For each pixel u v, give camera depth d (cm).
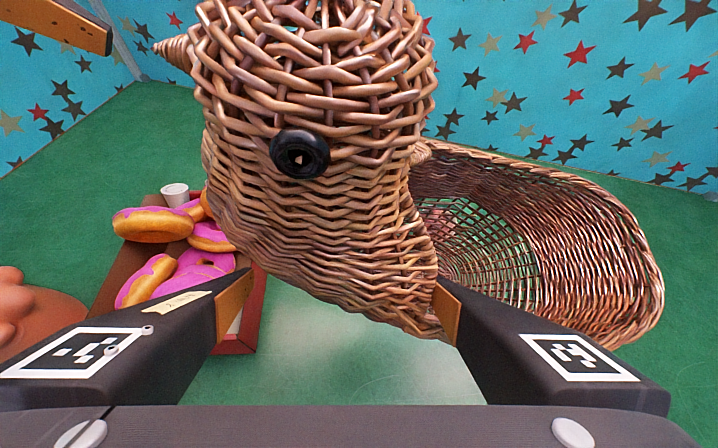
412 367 45.5
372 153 7.4
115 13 71.8
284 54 5.8
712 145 63.9
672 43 51.5
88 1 69.0
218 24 6.3
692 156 66.9
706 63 52.7
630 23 50.7
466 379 45.1
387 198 10.2
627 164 72.3
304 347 46.1
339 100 6.0
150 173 64.9
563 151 73.5
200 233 46.9
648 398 6.3
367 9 6.3
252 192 8.9
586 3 49.9
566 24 52.9
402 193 12.0
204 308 9.5
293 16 5.9
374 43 6.3
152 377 6.9
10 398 5.5
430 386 44.2
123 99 79.8
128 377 6.1
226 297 11.0
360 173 7.8
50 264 51.0
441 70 64.6
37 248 52.6
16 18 9.4
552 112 66.3
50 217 56.5
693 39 50.5
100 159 66.3
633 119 63.4
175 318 8.2
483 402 43.4
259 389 42.3
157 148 69.7
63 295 40.5
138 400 6.4
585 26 52.5
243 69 6.1
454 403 43.1
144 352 6.7
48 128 67.1
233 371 43.4
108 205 59.1
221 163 9.6
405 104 7.1
